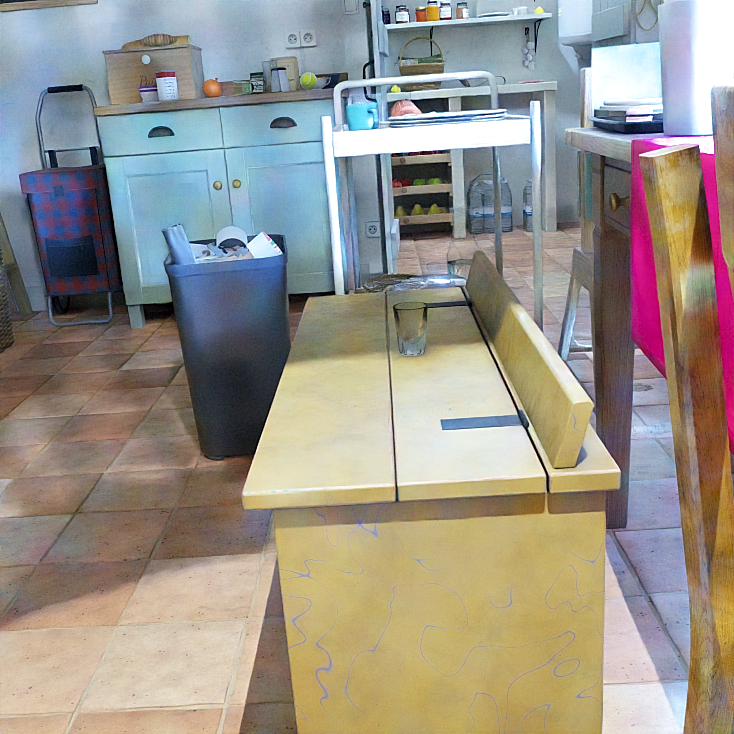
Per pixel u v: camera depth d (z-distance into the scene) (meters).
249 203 3.382
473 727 0.952
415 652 0.925
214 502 1.918
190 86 3.443
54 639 1.447
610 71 2.010
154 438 2.326
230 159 3.333
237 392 2.084
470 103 5.338
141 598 1.553
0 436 2.426
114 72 3.424
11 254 3.879
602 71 2.007
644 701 1.199
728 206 0.422
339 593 0.904
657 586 1.472
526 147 5.412
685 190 0.498
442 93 4.938
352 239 3.419
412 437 0.967
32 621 1.505
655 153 0.504
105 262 3.635
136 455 2.219
